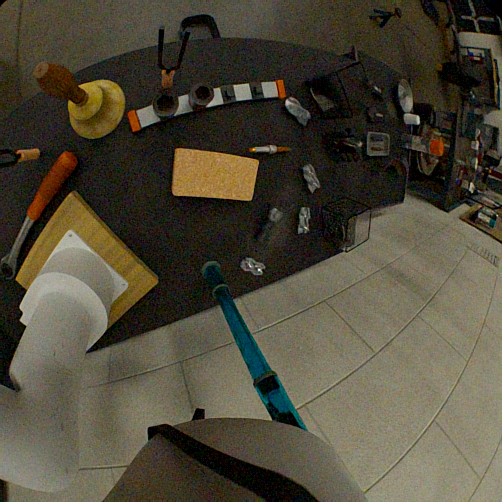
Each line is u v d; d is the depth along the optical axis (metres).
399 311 0.443
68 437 0.083
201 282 0.372
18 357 0.092
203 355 0.434
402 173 0.677
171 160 0.250
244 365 0.404
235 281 0.403
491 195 1.620
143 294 0.314
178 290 0.361
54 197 0.196
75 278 0.184
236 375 0.387
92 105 0.133
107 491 0.172
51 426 0.075
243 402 0.337
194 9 0.554
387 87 0.470
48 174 0.162
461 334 0.322
